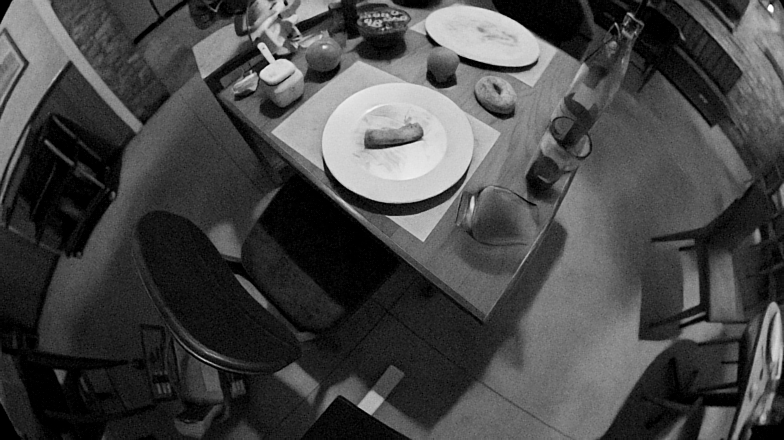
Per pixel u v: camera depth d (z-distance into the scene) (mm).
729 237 608
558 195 451
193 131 1493
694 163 1411
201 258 477
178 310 303
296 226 733
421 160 467
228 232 1218
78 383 440
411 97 518
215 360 274
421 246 419
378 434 344
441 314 1079
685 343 885
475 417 898
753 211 444
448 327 1057
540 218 434
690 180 1338
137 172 1392
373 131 462
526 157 481
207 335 303
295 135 503
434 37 599
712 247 681
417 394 950
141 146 1487
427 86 550
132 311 1023
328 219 737
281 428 870
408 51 601
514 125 510
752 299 838
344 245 710
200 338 286
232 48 672
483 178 463
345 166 456
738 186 1342
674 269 1083
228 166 1367
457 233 426
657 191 1293
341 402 366
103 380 797
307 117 520
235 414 876
